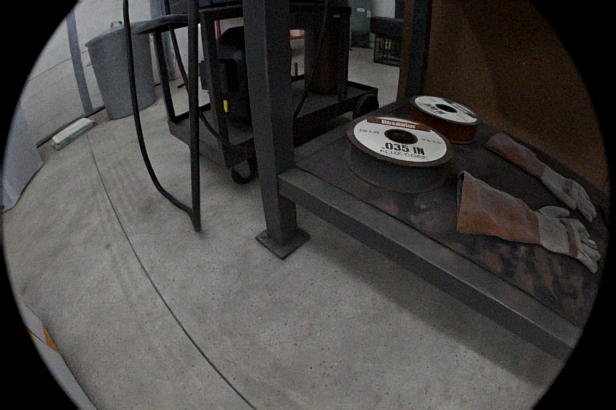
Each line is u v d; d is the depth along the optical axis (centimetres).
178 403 32.9
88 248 58.3
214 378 37.6
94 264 54.4
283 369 39.7
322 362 40.7
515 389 30.0
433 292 50.2
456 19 64.1
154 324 44.5
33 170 92.8
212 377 37.7
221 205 71.9
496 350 37.7
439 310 46.9
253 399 35.2
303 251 59.9
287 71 37.6
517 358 35.0
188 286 52.2
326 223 66.5
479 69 69.1
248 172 76.5
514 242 33.2
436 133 48.0
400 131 48.2
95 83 147.4
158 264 56.2
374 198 41.6
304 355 41.8
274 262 57.6
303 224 66.3
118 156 97.8
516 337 38.6
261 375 38.7
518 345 37.1
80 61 126.8
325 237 63.0
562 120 54.0
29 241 57.8
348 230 41.1
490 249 32.6
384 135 46.2
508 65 60.4
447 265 31.7
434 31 72.6
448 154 41.8
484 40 61.7
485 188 40.1
